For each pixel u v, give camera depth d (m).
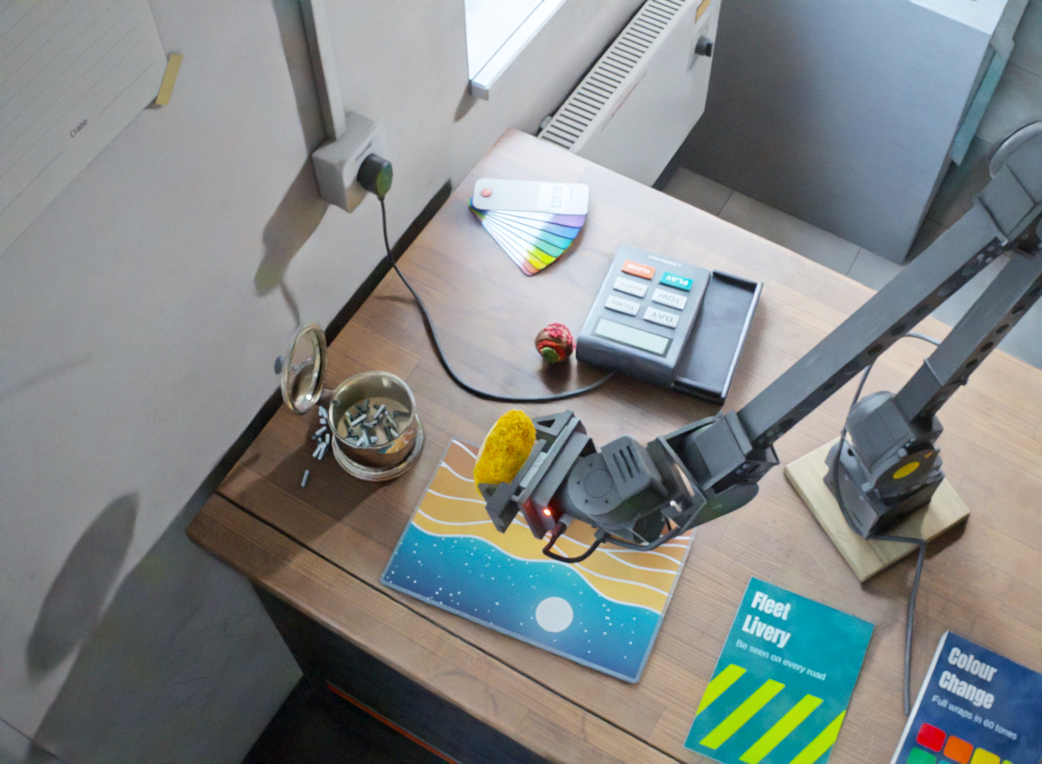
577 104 1.866
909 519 1.309
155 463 1.313
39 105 0.895
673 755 1.191
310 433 1.399
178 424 1.322
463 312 1.487
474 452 1.378
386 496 1.354
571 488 1.046
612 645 1.252
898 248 2.616
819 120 2.456
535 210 1.548
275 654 1.909
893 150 2.402
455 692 1.231
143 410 1.243
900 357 1.443
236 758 1.958
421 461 1.377
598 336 1.408
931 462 1.187
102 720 1.457
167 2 0.981
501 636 1.264
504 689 1.232
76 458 1.167
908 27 2.140
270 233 1.318
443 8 1.434
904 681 1.225
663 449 1.082
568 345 1.420
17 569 1.150
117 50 0.949
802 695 1.219
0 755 1.264
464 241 1.546
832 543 1.313
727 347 1.435
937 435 1.153
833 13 2.216
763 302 1.489
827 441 1.382
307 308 1.480
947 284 0.921
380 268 1.618
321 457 1.375
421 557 1.310
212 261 1.238
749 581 1.289
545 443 1.134
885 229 2.594
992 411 1.399
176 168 1.106
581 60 1.937
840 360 0.980
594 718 1.214
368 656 1.509
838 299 1.490
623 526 1.059
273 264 1.356
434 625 1.272
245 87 1.146
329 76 1.242
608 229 1.554
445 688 1.233
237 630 1.727
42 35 0.862
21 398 1.044
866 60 2.260
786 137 2.549
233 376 1.388
